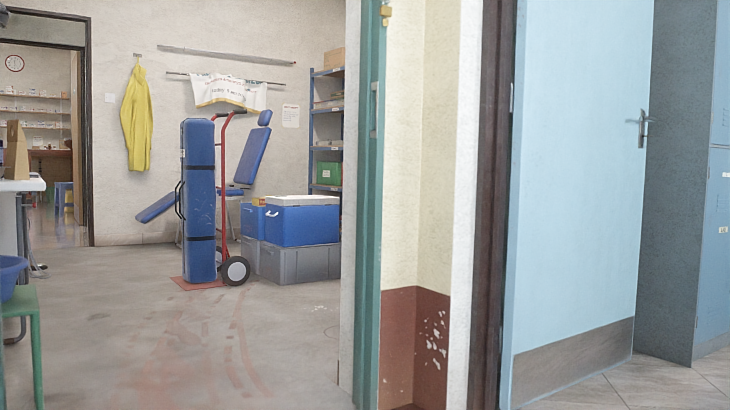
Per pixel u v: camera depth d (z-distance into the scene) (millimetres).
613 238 2041
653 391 1924
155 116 4911
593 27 1845
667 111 2205
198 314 2767
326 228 3619
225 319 2695
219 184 5314
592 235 1947
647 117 2004
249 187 4796
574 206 1859
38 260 4026
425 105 1714
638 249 2172
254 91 5391
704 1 2065
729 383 1996
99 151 4664
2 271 1396
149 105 4851
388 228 1691
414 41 1689
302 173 5836
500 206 1688
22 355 2123
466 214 1647
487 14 1597
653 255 2274
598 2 1852
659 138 2238
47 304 2860
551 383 1866
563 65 1754
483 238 1656
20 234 2276
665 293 2233
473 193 1656
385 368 1732
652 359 2248
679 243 2180
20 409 1670
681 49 2147
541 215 1746
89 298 3008
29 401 1728
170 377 1966
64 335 2379
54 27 5597
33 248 4526
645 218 2299
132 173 4837
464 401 1714
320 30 5814
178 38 4967
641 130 2095
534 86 1670
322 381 1971
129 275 3615
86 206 5964
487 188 1647
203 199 3366
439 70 1653
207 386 1899
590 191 1914
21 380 1887
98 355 2156
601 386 1967
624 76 1996
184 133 3306
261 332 2510
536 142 1699
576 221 1875
